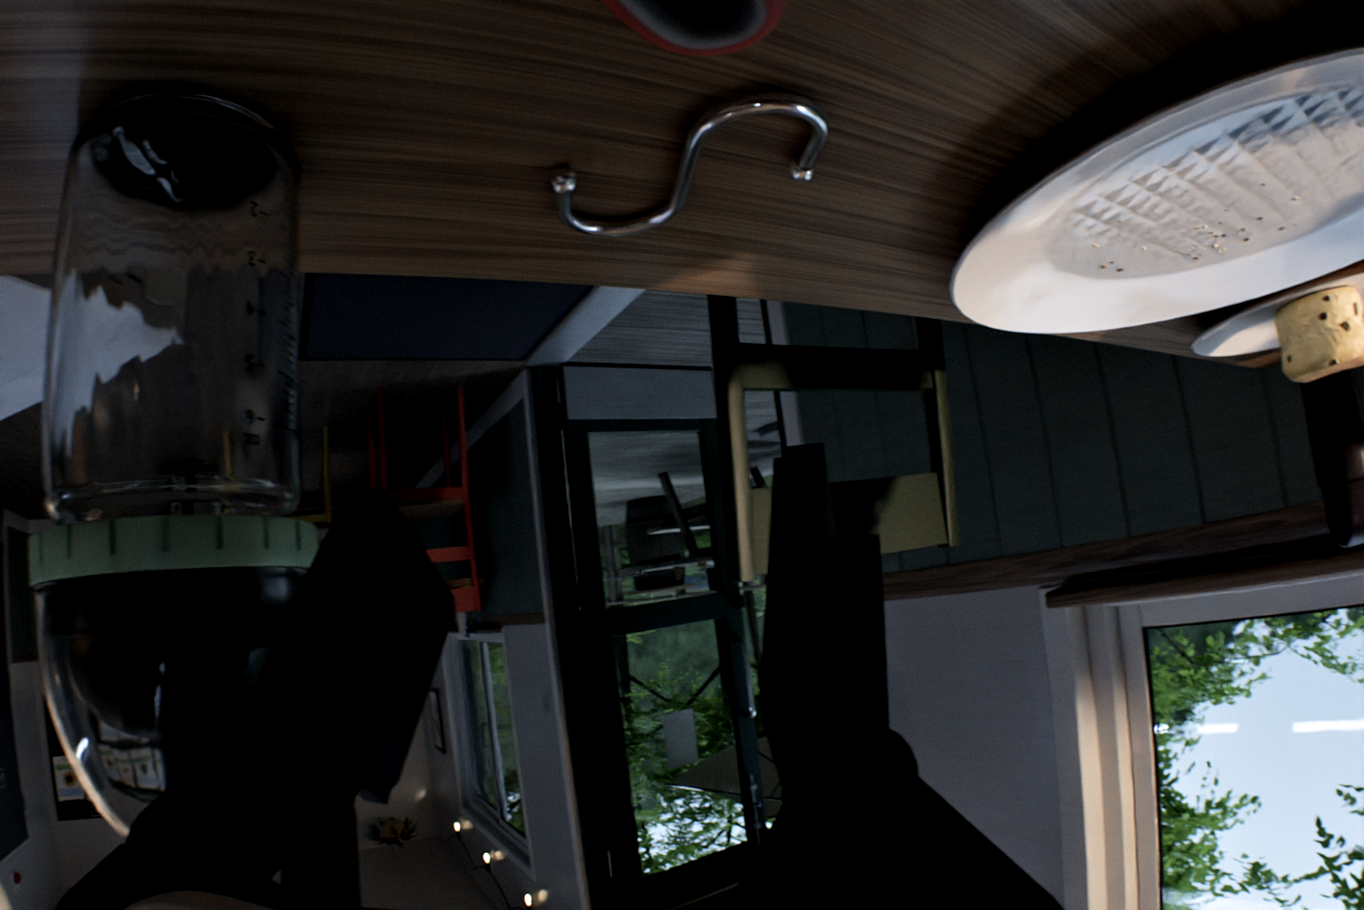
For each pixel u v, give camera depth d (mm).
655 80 178
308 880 101
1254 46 168
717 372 860
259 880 80
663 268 295
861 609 92
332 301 2077
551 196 227
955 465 1190
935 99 197
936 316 402
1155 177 235
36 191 157
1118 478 932
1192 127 200
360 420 3391
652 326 2764
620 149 207
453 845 5007
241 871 80
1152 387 882
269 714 104
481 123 184
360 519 119
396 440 3650
